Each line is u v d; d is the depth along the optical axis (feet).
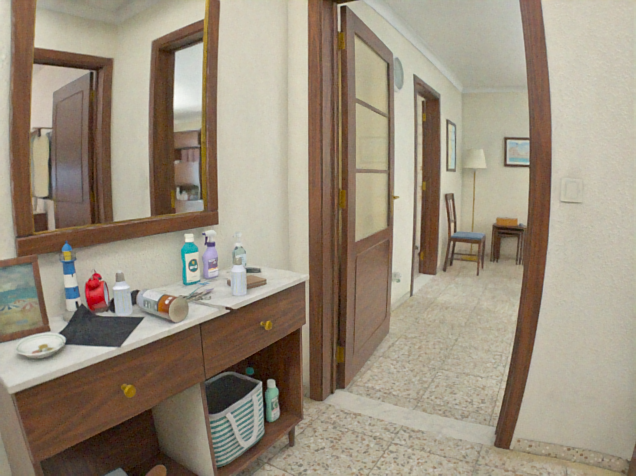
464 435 5.236
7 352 2.310
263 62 5.414
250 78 5.221
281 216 6.125
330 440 5.354
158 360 3.007
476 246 18.207
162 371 3.044
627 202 3.658
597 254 3.938
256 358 5.443
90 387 2.453
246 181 5.369
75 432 2.318
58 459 3.072
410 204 11.497
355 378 7.235
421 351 8.304
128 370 2.751
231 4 4.707
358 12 7.851
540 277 4.333
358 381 7.117
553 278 4.279
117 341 2.719
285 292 4.500
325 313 6.240
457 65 13.682
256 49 5.252
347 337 6.696
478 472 4.366
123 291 3.256
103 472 3.511
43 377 2.103
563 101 3.921
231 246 5.220
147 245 4.069
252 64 5.221
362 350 7.552
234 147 5.104
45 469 2.950
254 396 4.442
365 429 5.606
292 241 6.314
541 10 3.801
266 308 4.217
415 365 7.667
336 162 6.077
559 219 4.163
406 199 11.149
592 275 3.995
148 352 2.919
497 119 16.800
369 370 7.540
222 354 3.667
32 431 2.038
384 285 8.644
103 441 3.547
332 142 6.003
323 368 6.343
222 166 4.950
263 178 5.675
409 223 11.543
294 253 6.325
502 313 10.359
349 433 5.517
